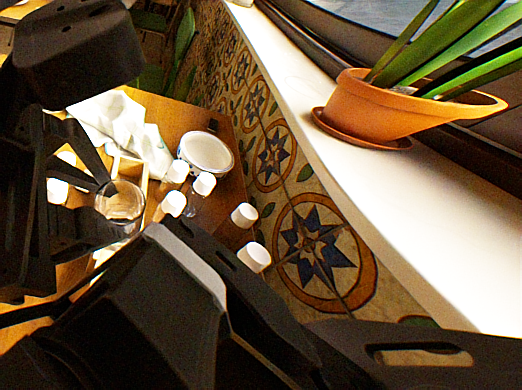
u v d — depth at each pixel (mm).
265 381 113
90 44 98
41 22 124
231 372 119
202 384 67
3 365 79
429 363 253
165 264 98
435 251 254
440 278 235
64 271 393
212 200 492
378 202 292
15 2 132
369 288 291
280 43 706
